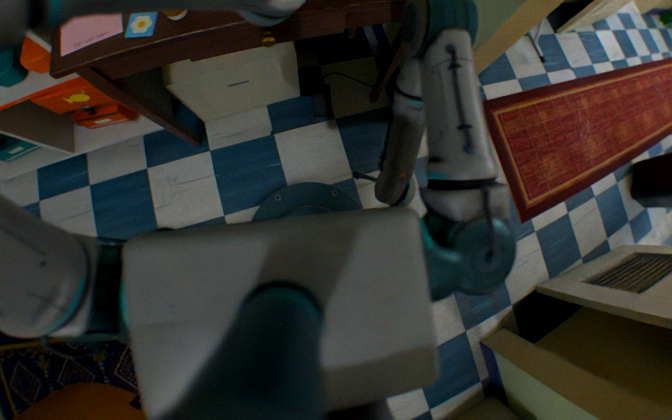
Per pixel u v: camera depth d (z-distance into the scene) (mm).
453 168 276
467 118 286
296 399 74
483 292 268
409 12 326
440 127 297
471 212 272
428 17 300
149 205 1010
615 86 1843
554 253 1385
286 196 1106
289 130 1215
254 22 283
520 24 663
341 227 212
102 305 184
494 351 1083
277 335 110
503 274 268
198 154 1103
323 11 556
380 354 195
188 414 51
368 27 1430
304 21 591
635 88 1920
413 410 1051
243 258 190
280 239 199
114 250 212
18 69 488
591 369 834
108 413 655
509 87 1559
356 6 574
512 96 1543
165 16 469
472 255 256
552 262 1370
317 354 122
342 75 1332
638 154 1743
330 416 207
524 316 1266
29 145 794
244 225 207
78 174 955
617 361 804
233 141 1149
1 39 71
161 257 176
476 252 257
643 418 485
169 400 153
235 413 54
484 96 1499
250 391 68
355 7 576
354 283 204
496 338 1167
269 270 192
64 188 926
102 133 960
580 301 1031
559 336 1108
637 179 1614
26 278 111
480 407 1084
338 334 192
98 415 623
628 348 834
